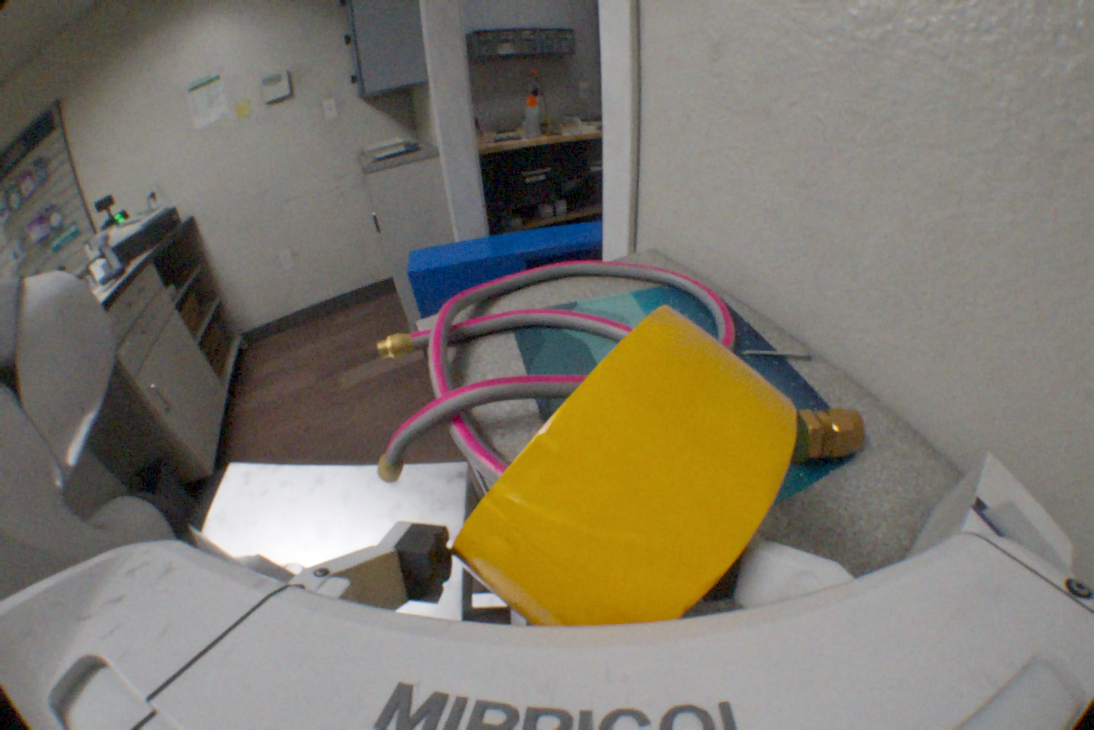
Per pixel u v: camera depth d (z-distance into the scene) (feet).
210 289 5.421
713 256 1.438
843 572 0.186
